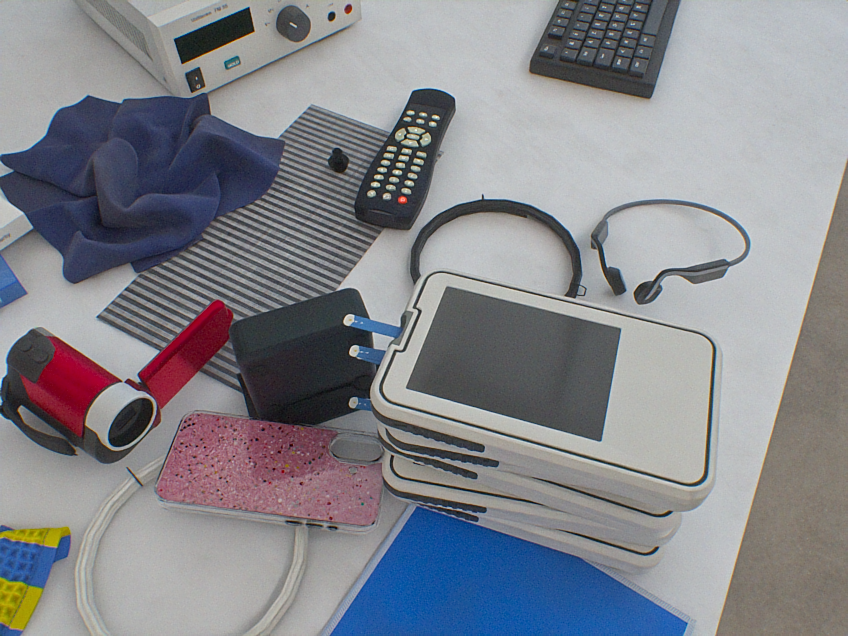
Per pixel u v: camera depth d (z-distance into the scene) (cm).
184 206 62.2
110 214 61.3
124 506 49.3
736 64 79.9
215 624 44.7
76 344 57.4
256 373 46.4
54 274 61.8
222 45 73.4
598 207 66.5
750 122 73.9
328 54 81.2
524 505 43.3
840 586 118.8
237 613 45.1
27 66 79.9
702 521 48.6
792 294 60.3
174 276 61.4
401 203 63.7
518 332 42.0
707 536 48.0
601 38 78.8
